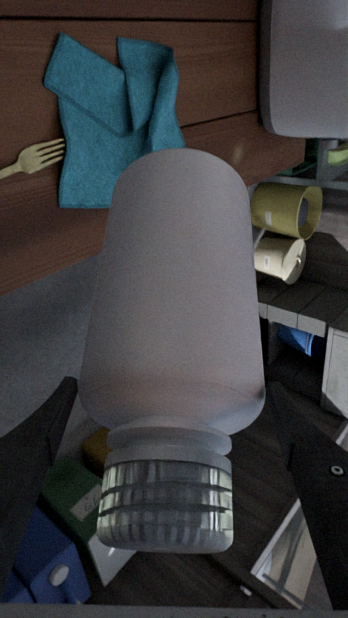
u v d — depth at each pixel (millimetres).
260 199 2319
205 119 684
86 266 1599
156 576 1733
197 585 1690
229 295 159
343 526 96
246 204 204
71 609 72
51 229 522
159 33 566
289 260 2421
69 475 1685
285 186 2266
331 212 2391
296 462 122
